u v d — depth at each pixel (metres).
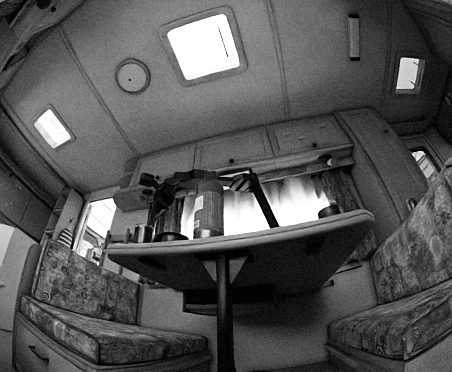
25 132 1.468
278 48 1.153
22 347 0.293
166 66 1.243
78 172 2.042
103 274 1.013
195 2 0.898
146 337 0.585
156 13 0.927
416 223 0.528
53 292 0.624
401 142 1.130
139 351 0.470
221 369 0.252
